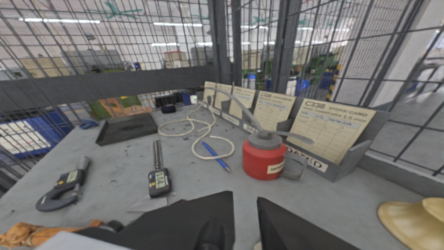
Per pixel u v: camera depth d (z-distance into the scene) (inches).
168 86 33.61
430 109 93.49
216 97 24.19
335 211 7.66
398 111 93.95
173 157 13.22
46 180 11.46
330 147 10.03
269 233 2.31
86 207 8.91
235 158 12.47
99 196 9.63
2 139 63.92
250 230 7.08
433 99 111.37
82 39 274.61
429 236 5.74
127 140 17.04
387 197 8.20
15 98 24.22
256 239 6.70
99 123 23.38
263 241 2.55
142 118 24.14
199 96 28.68
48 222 8.16
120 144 16.23
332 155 9.96
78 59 101.55
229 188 9.53
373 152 57.07
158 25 310.17
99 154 14.56
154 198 9.04
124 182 10.68
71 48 274.16
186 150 14.17
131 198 9.31
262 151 8.84
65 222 8.10
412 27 60.62
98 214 8.42
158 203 8.69
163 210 2.13
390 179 9.13
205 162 12.23
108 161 13.32
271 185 9.53
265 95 14.78
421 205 6.13
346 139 9.20
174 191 9.60
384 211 7.23
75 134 19.79
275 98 13.73
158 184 9.65
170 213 2.08
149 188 9.39
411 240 6.03
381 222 7.02
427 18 60.16
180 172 11.28
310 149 11.25
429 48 8.91
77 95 27.45
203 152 13.65
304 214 7.62
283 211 2.81
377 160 9.37
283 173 9.84
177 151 14.11
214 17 26.24
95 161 13.46
